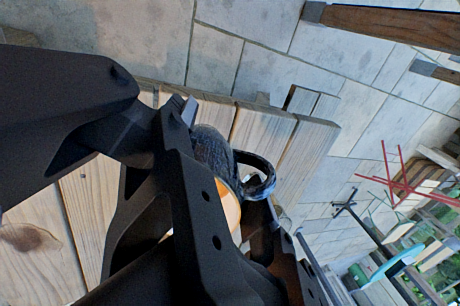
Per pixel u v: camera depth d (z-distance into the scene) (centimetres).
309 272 8.5
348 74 130.0
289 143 40.2
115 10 75.5
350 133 167.0
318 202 220.2
